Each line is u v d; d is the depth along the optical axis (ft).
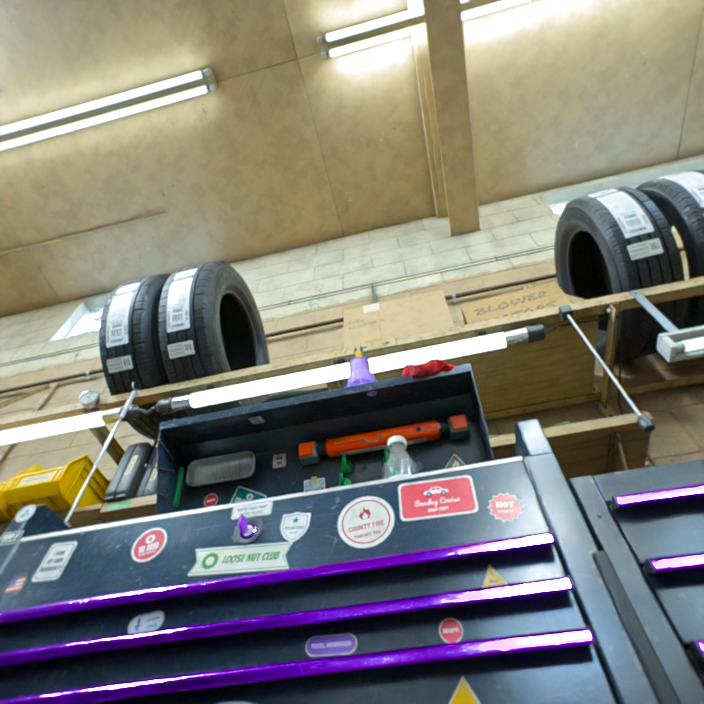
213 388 5.718
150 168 11.130
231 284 6.860
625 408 5.844
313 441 4.290
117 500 5.270
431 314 5.828
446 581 1.917
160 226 11.950
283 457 4.440
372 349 5.439
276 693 1.741
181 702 1.794
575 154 11.053
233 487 4.383
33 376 10.153
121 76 10.037
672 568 1.752
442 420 4.303
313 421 4.407
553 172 11.285
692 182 5.424
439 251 10.299
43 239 12.107
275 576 2.024
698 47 9.872
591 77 10.147
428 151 10.794
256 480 4.372
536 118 10.598
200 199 11.570
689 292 5.060
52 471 5.342
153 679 1.814
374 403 4.233
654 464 5.121
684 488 1.977
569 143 10.911
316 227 12.022
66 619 2.186
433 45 8.605
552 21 9.568
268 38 9.677
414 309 6.005
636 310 5.268
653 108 10.512
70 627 2.149
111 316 6.053
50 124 10.384
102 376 9.461
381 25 9.327
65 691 1.860
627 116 10.597
